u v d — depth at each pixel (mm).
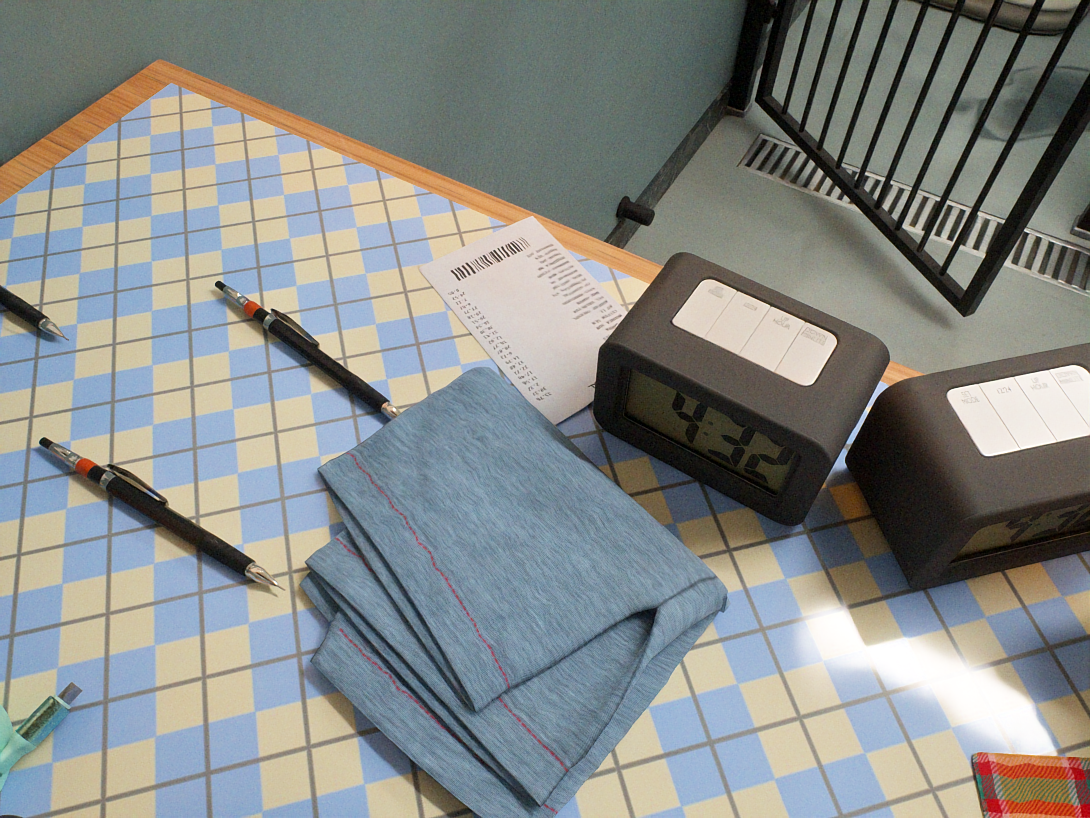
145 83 586
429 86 932
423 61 903
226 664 359
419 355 454
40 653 360
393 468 402
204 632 367
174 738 342
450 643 347
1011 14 2225
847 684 359
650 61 1482
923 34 2241
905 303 1703
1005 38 2237
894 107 2063
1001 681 360
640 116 1553
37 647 362
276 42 712
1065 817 330
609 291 482
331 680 348
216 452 418
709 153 1954
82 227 504
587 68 1268
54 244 496
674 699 354
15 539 390
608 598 358
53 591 376
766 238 1801
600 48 1279
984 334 1660
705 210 1846
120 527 394
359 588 364
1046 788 336
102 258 490
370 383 443
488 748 328
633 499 394
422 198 523
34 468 411
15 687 352
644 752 342
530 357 454
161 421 428
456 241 503
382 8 811
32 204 515
